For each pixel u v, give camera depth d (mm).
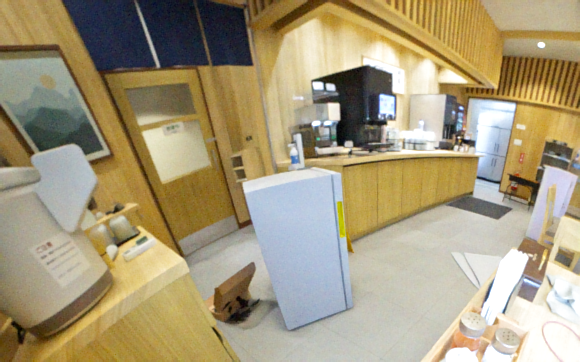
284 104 1580
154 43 629
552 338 437
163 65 747
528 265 510
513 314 480
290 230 1028
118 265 418
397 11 928
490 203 3742
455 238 2453
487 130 4593
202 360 519
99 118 664
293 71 1395
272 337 1431
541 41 1760
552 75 2341
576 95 2359
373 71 1284
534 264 517
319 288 1356
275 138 1764
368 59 1773
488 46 1840
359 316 1555
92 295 278
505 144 4619
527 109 3049
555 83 2404
